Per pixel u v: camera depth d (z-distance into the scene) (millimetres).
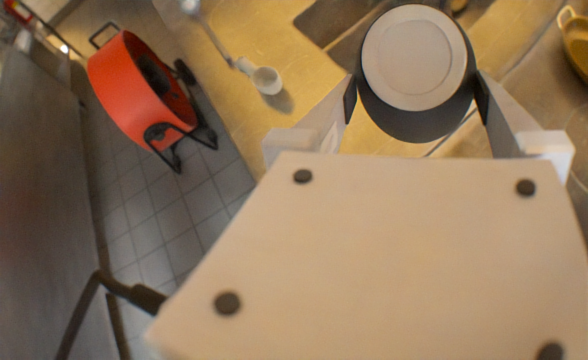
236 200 1569
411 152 423
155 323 59
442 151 406
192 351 51
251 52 724
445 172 73
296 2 736
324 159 98
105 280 95
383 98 150
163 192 1840
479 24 448
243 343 50
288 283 61
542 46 365
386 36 153
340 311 50
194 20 919
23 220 1349
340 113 155
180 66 2076
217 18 865
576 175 252
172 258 1563
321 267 62
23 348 886
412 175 77
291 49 665
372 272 56
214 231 1533
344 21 774
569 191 251
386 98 149
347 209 75
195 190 1733
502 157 89
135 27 3149
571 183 254
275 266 66
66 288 1286
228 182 1653
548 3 371
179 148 1966
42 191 1598
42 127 1967
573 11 339
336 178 88
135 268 1637
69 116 2361
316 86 583
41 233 1395
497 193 58
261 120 609
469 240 51
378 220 68
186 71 2073
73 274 1386
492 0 586
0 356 786
